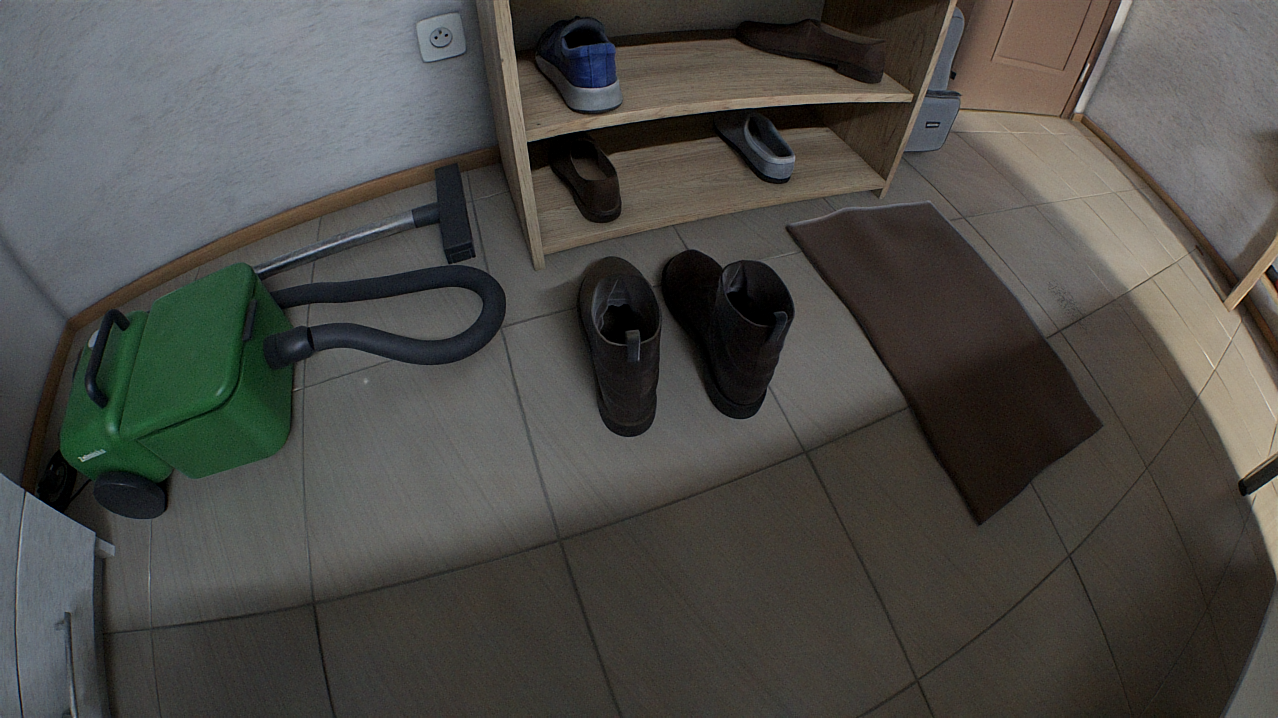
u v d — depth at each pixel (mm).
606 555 561
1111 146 1380
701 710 462
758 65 761
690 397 682
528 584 539
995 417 661
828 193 895
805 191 877
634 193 853
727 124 926
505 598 528
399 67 747
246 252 851
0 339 454
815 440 648
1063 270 882
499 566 549
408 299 773
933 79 930
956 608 512
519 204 770
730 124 918
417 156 910
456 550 556
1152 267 942
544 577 544
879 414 671
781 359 721
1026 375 707
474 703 456
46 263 578
